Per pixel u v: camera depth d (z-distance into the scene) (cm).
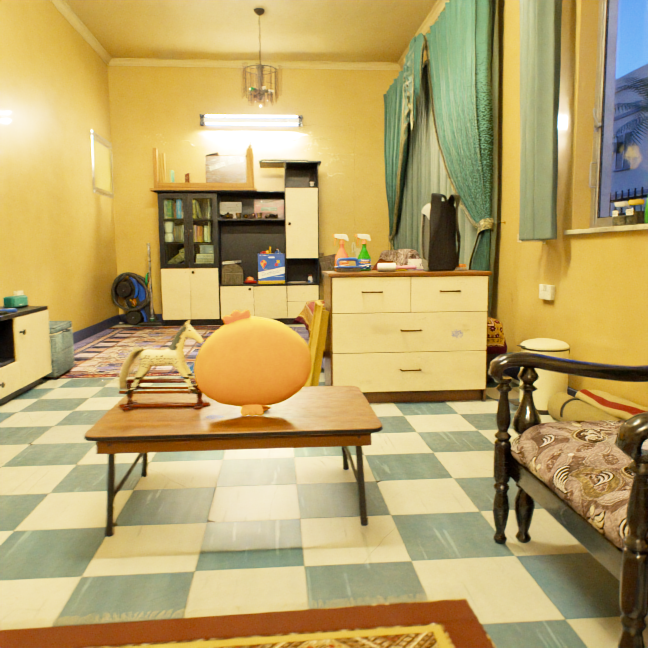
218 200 733.3
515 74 403.6
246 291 724.8
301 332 657.9
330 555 172.6
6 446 273.5
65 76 579.3
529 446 162.7
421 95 622.6
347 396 224.1
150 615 144.6
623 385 283.8
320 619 141.7
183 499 212.8
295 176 758.6
